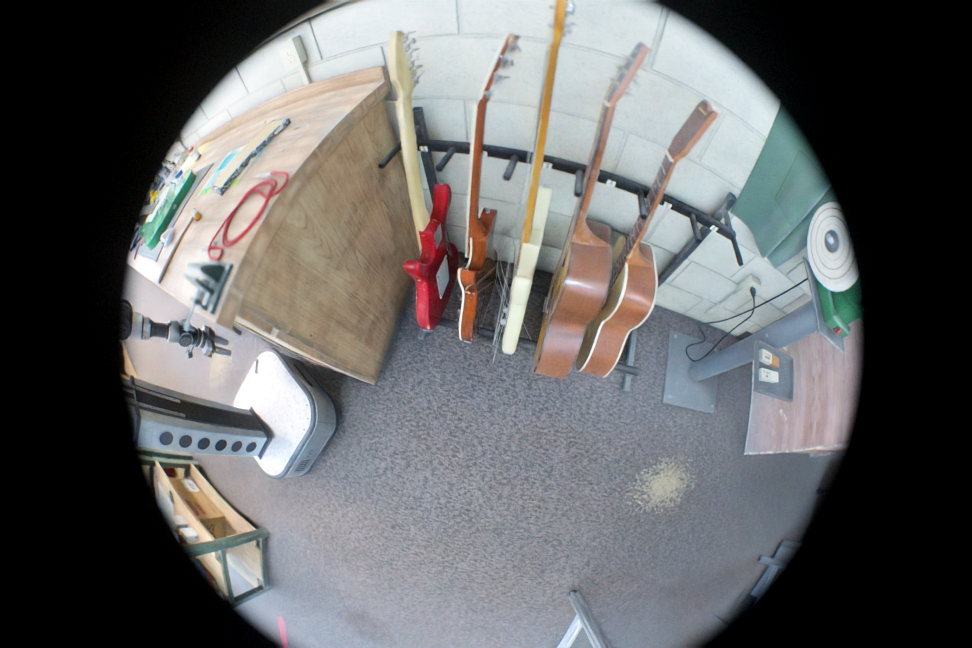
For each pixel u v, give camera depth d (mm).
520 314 877
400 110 470
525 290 749
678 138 391
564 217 949
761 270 733
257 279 420
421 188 700
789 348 872
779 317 894
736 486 1001
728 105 310
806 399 675
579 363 1004
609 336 854
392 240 955
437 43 403
